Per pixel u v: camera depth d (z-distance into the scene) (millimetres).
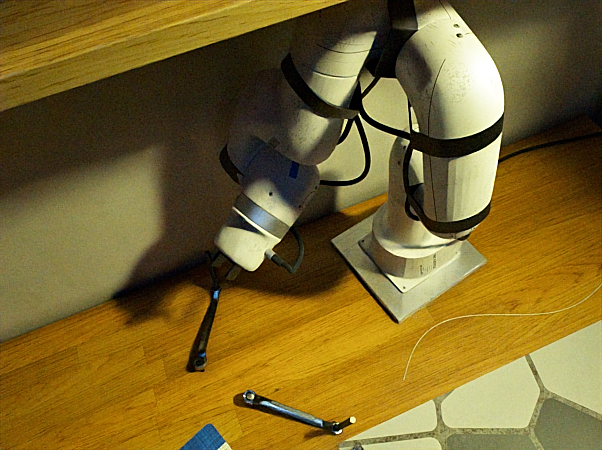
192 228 825
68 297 835
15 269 738
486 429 704
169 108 631
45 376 809
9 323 826
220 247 632
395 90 766
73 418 765
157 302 869
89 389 790
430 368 762
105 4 317
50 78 294
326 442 714
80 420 763
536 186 941
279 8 317
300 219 927
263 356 796
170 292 878
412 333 797
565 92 952
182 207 778
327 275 870
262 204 608
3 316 807
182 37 307
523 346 769
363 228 906
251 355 799
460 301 821
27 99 298
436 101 431
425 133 461
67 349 833
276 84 546
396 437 708
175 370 795
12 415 776
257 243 620
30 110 561
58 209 684
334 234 919
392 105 789
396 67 477
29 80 290
